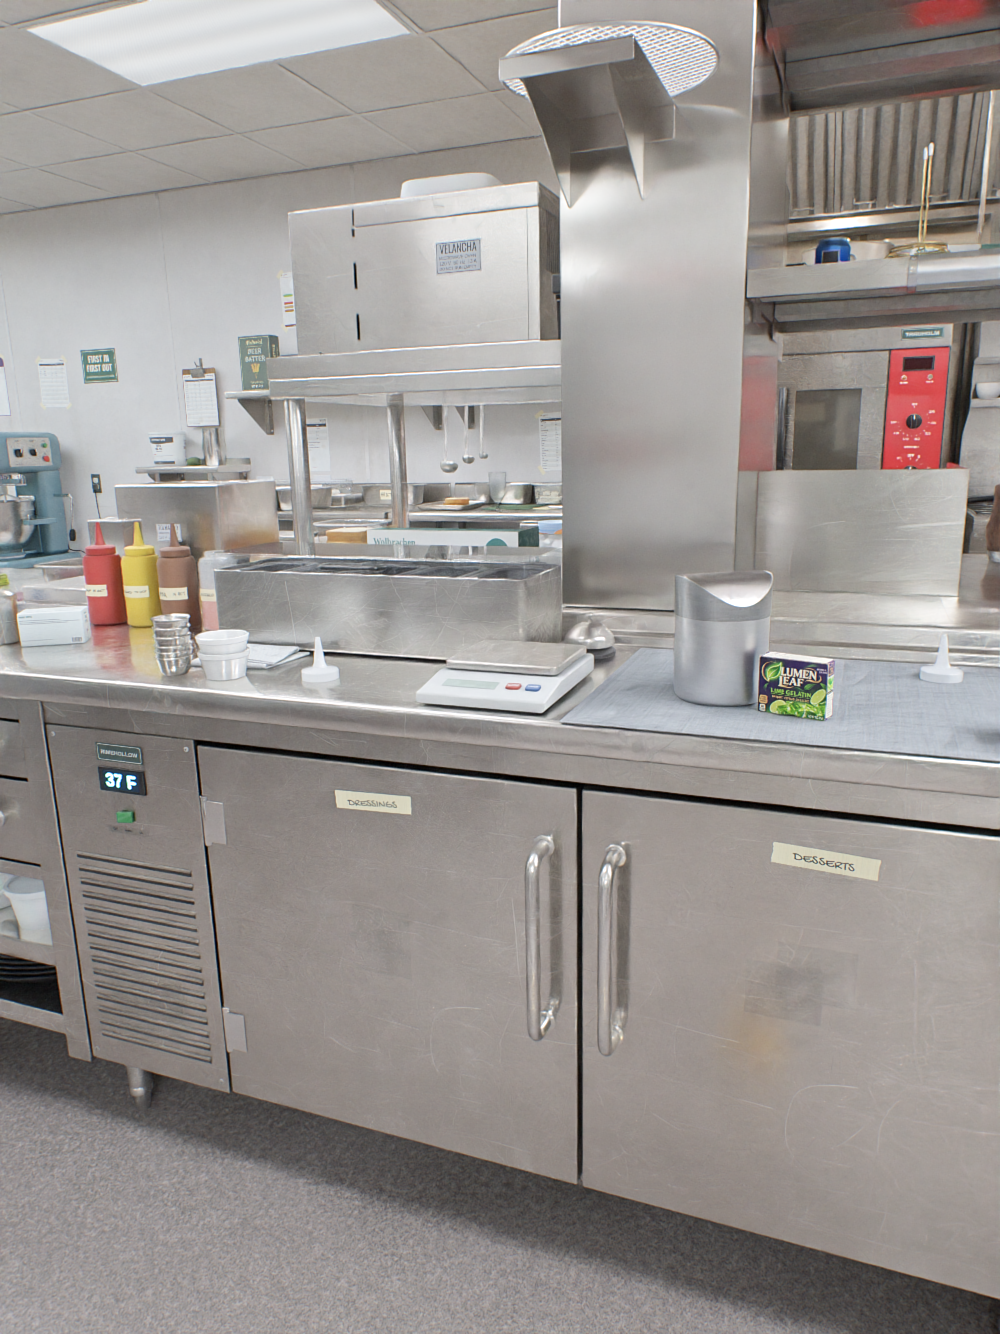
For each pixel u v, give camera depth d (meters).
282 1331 1.306
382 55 3.399
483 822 1.250
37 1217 1.510
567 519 1.625
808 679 1.122
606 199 1.482
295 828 1.367
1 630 1.686
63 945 1.609
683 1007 1.206
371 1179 1.574
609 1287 1.363
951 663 1.400
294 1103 1.496
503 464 4.762
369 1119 1.446
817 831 1.090
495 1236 1.455
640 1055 1.245
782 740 1.058
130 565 1.796
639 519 1.580
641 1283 1.369
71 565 2.450
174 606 1.775
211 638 1.428
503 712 1.198
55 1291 1.376
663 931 1.191
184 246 5.133
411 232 1.713
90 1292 1.373
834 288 1.395
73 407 5.658
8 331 5.700
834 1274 1.377
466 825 1.261
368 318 1.782
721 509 1.528
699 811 1.137
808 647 1.470
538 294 1.656
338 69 3.517
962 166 3.559
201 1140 1.671
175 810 1.447
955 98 3.397
